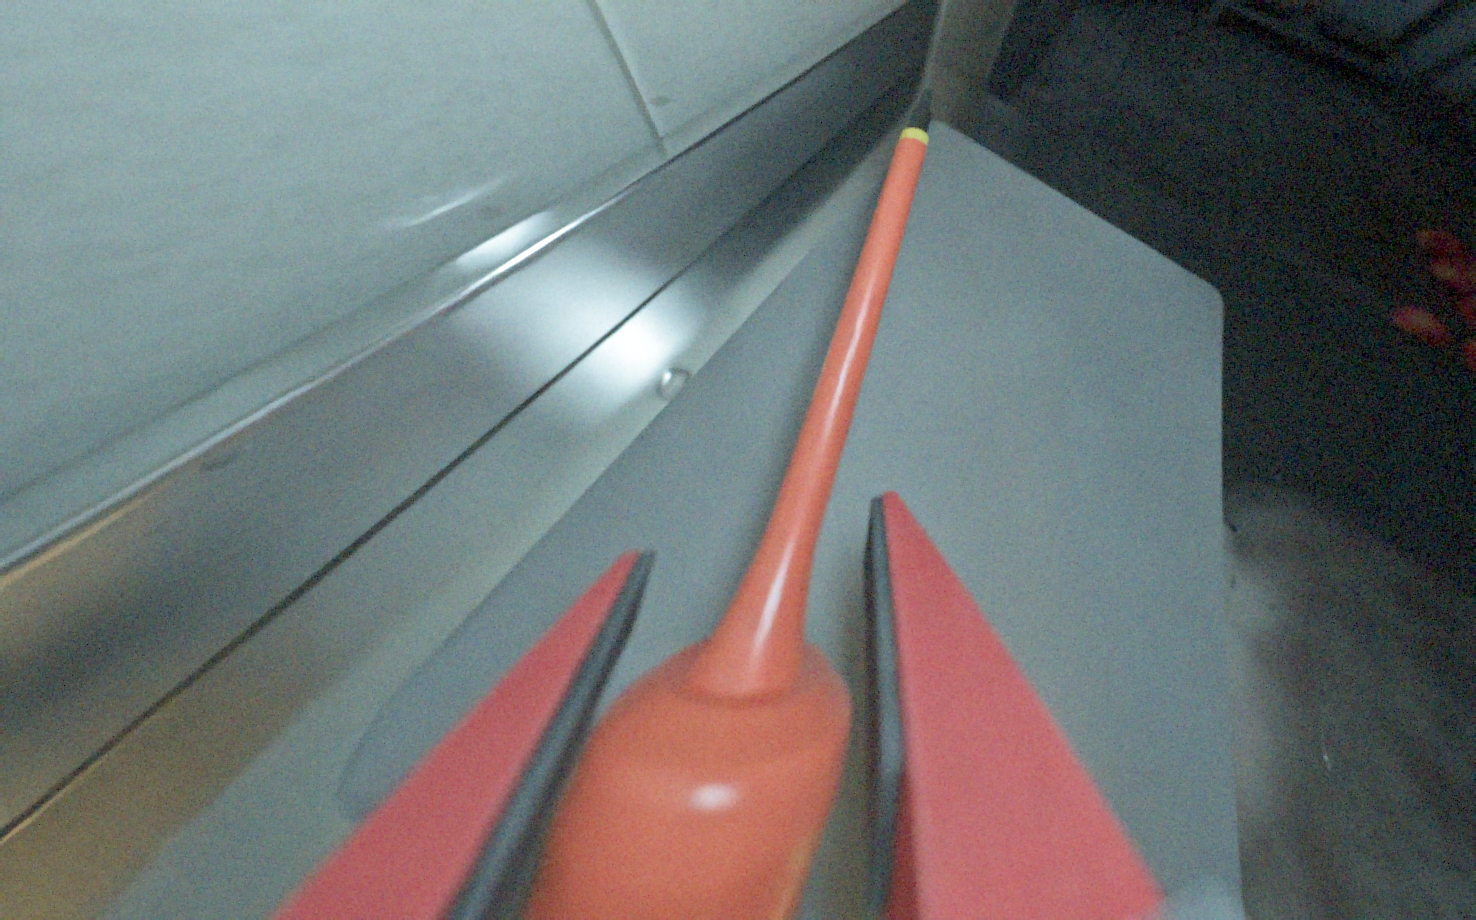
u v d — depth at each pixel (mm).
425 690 106
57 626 84
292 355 90
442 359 104
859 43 190
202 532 90
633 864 51
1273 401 192
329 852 98
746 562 123
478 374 114
